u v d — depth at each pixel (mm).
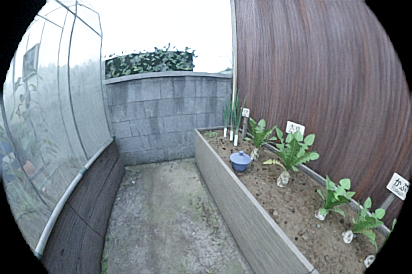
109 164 858
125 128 1148
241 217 489
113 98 986
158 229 626
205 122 1451
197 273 364
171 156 1466
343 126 348
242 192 475
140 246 475
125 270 283
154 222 674
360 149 247
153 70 1200
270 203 427
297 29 424
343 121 344
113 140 1013
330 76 360
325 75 389
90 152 1055
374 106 149
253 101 1080
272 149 862
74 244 167
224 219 713
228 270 376
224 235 609
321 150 494
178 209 813
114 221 593
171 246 520
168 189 1014
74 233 211
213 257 464
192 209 821
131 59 1047
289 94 679
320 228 231
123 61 1063
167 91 1171
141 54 1081
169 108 1247
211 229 657
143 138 1263
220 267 399
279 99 779
